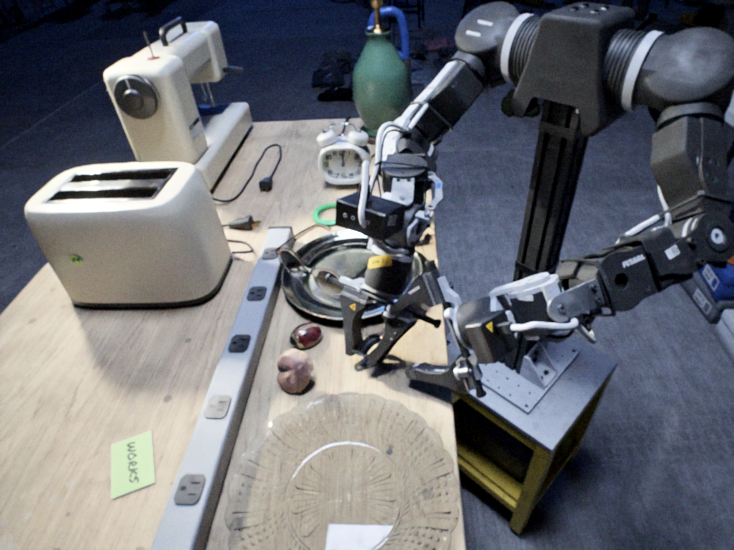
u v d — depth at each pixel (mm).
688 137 540
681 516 1269
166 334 724
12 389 654
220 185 1089
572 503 1318
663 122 575
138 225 663
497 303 516
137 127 949
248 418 600
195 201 717
